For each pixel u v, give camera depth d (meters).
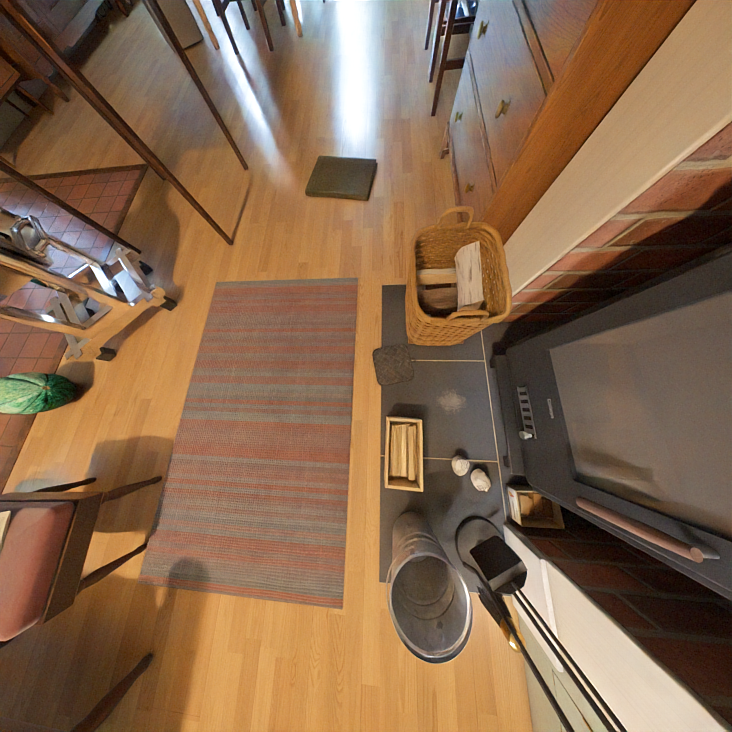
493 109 0.557
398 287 0.845
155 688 0.571
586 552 0.479
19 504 0.506
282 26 1.569
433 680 0.526
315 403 0.744
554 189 0.446
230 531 0.656
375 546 0.616
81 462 0.768
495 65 0.548
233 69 1.457
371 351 0.785
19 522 0.468
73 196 1.219
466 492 0.628
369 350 0.787
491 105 0.567
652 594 0.373
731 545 0.208
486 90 0.595
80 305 0.819
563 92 0.361
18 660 0.616
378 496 0.651
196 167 1.188
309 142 1.158
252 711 0.541
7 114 1.475
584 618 0.370
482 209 0.613
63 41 1.514
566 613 0.406
